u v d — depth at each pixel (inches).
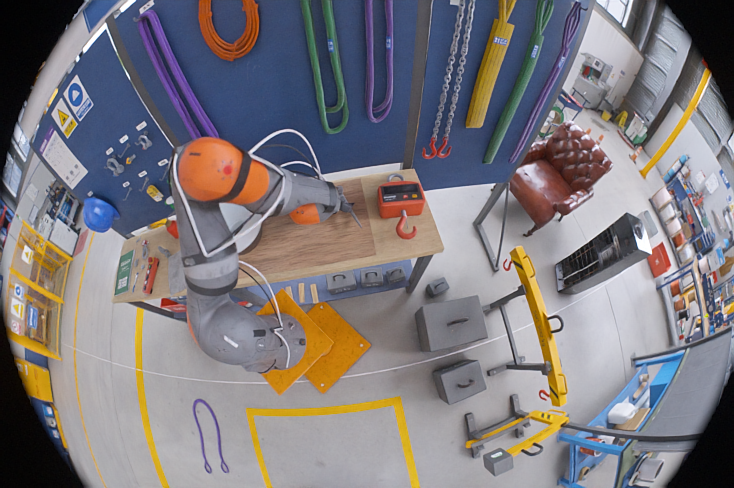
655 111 80.36
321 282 59.30
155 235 37.97
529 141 40.22
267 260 34.84
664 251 56.79
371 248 35.53
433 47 22.19
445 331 49.90
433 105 31.31
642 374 35.81
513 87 27.24
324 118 28.71
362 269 56.74
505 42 19.29
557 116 79.54
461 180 50.46
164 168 27.87
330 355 57.58
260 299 50.42
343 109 29.14
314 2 14.75
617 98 135.69
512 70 24.93
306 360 31.15
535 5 13.43
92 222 21.75
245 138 29.66
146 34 8.14
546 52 20.56
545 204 60.37
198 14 10.57
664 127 80.95
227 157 12.38
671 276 51.46
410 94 29.32
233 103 23.75
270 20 15.34
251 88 22.79
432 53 23.04
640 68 75.64
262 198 17.77
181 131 23.78
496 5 15.21
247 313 19.87
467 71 25.72
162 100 17.93
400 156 40.85
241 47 16.77
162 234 38.00
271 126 29.29
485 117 34.13
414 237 36.34
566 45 17.15
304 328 33.44
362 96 28.35
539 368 38.37
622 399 34.43
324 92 26.56
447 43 21.58
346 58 22.55
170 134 23.38
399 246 35.67
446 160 43.62
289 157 35.70
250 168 14.52
